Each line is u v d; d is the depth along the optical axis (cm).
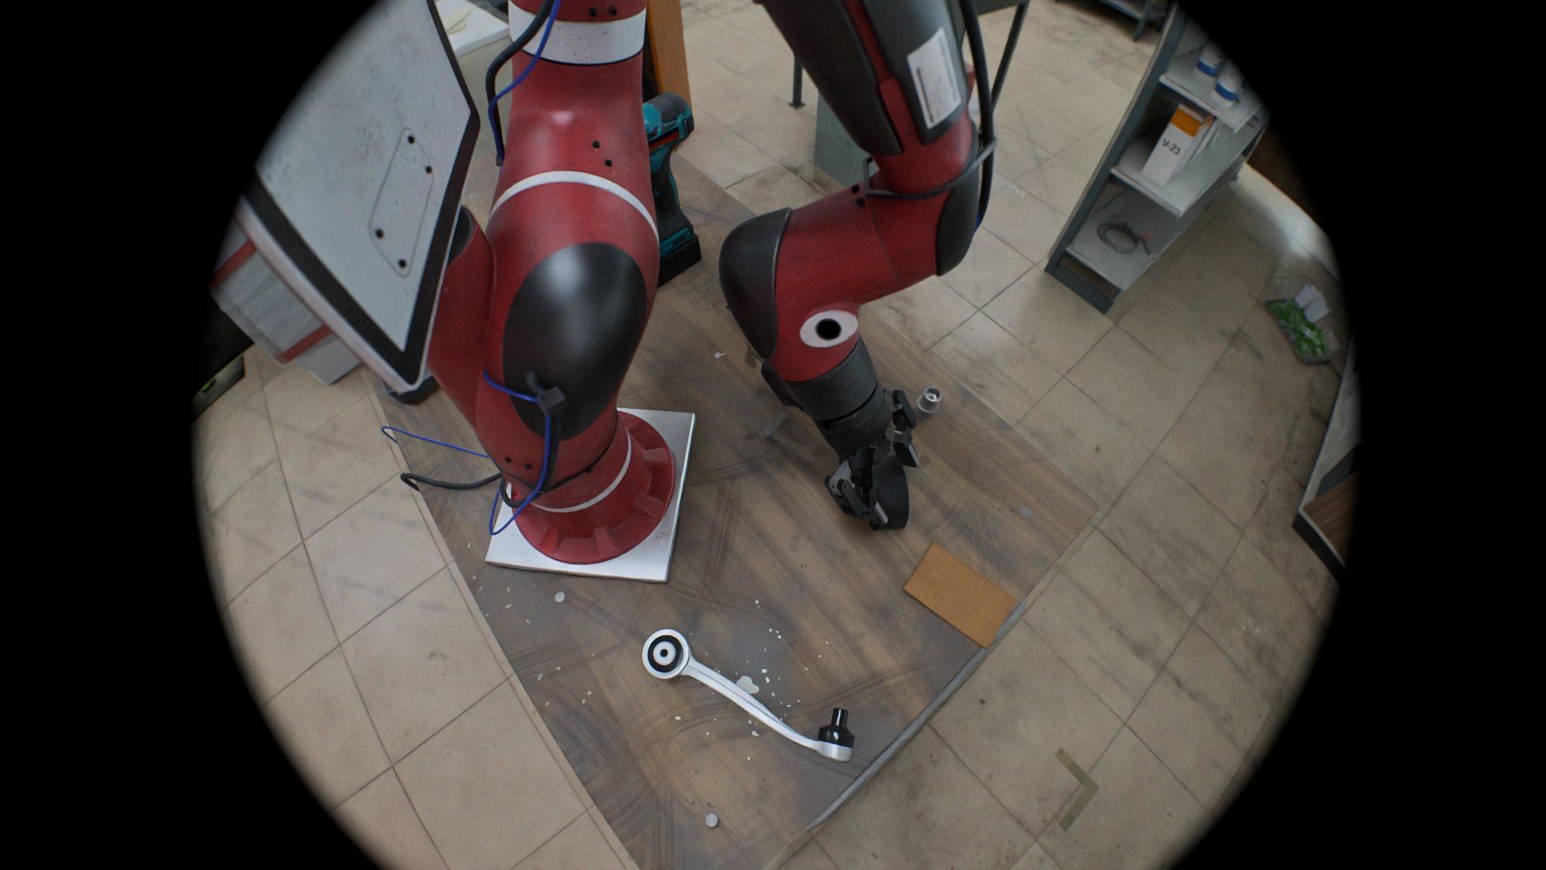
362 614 138.0
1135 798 117.1
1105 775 120.5
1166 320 194.7
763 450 69.4
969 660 57.0
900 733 53.3
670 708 54.4
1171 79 128.1
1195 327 193.5
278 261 15.7
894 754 124.6
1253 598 141.5
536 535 60.4
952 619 58.4
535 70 35.4
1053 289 200.8
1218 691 128.9
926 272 35.8
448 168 29.9
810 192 226.8
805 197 225.1
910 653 57.3
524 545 60.8
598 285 33.2
